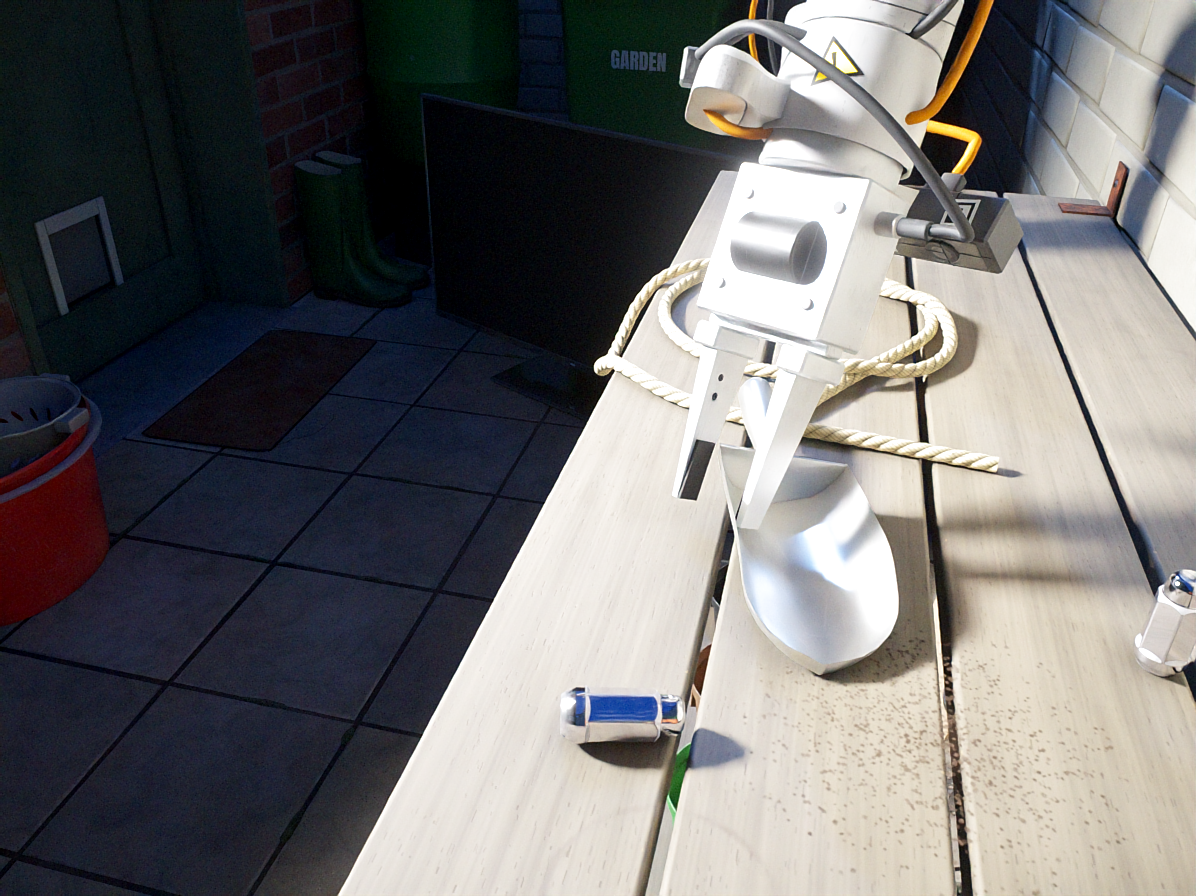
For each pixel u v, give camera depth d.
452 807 0.357
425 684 1.467
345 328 2.598
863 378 0.670
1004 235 0.477
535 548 0.495
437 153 2.288
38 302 2.151
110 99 2.280
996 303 0.793
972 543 0.505
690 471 0.500
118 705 1.420
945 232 0.421
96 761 1.333
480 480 1.960
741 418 0.605
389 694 1.448
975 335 0.736
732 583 0.473
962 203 0.484
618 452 0.579
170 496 1.896
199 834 1.232
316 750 1.353
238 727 1.387
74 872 1.186
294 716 1.407
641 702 0.377
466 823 0.351
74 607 1.605
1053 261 0.883
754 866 0.338
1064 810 0.361
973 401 0.643
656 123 2.638
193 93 2.442
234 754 1.344
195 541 1.769
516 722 0.393
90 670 1.482
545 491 1.929
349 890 0.328
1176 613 0.404
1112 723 0.398
